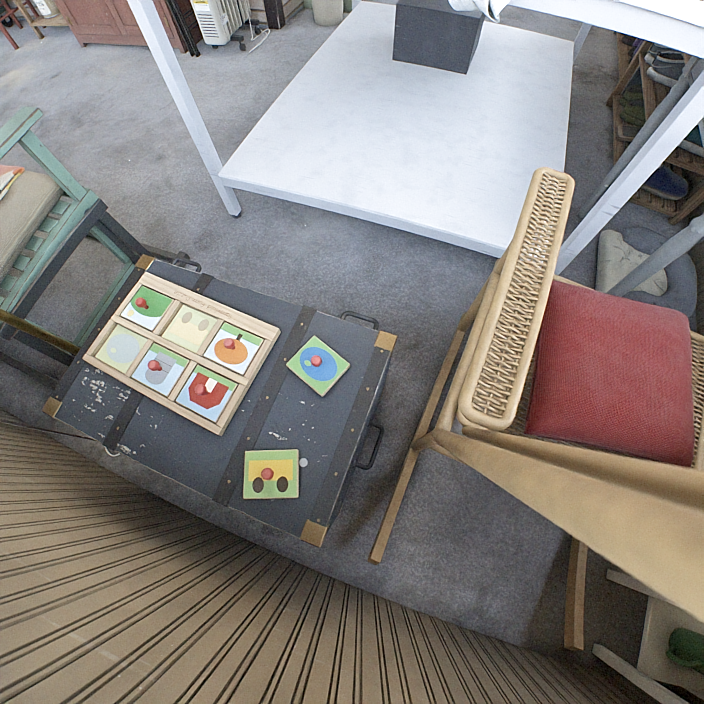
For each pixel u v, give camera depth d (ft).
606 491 0.441
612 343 1.853
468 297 3.870
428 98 4.099
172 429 1.864
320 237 4.208
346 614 2.210
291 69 5.681
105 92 5.663
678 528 0.300
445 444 1.643
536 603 2.748
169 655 1.174
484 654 2.253
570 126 5.045
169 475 1.772
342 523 3.030
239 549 2.660
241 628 1.562
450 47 4.064
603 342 1.860
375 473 3.189
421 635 2.266
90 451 3.270
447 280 3.956
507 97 4.122
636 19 1.387
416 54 4.285
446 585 2.826
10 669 0.783
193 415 1.834
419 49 4.213
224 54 5.976
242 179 3.589
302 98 4.128
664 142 1.836
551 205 1.701
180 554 2.108
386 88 4.187
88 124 5.298
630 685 2.357
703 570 0.251
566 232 4.221
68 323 3.826
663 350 1.818
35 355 3.676
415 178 3.548
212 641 1.365
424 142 3.769
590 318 1.910
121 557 1.727
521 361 1.406
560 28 6.353
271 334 2.007
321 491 1.737
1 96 5.914
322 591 2.457
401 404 3.428
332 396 1.926
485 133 3.835
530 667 2.243
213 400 1.863
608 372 1.807
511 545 2.932
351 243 4.167
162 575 1.743
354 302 3.861
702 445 1.955
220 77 5.655
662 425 1.708
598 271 3.879
